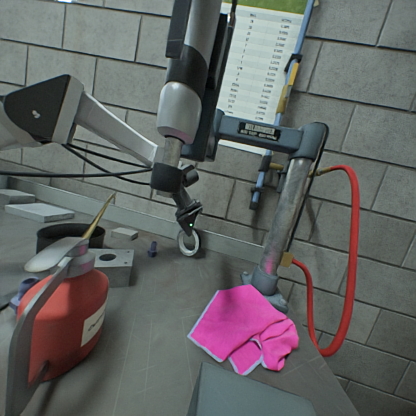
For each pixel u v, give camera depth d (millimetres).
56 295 143
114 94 655
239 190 632
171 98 120
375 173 562
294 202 335
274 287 357
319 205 602
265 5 546
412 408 640
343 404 190
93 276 174
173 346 207
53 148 722
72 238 152
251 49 567
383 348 629
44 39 668
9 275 252
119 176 297
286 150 340
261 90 578
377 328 623
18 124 209
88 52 649
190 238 596
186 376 177
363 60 529
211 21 121
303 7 532
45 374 141
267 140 333
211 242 587
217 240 583
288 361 227
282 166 549
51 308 137
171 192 140
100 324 184
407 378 629
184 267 419
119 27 622
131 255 326
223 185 639
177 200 450
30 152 740
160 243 539
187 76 119
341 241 603
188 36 116
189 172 466
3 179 679
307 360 236
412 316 603
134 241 502
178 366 185
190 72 120
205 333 237
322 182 588
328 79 548
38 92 214
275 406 112
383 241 584
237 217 646
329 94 553
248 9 554
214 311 285
